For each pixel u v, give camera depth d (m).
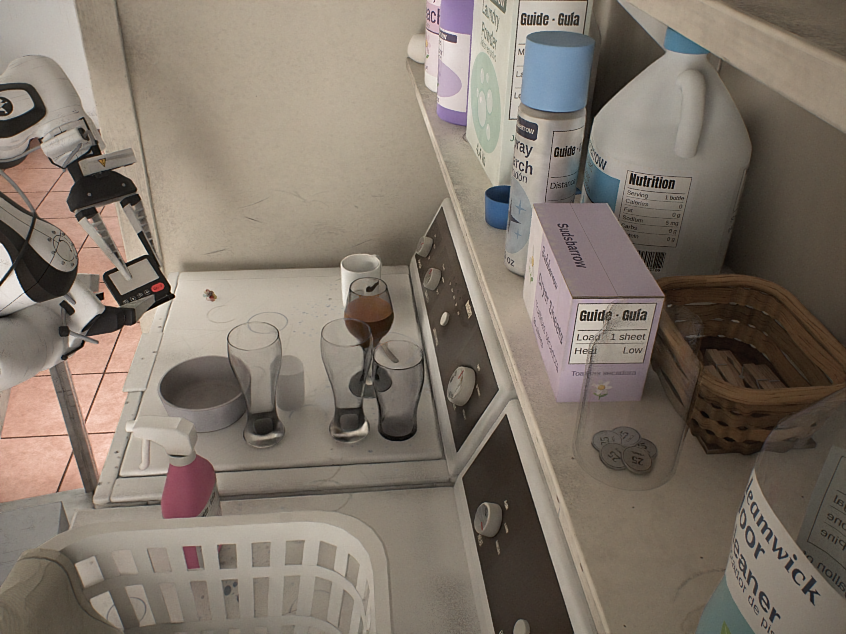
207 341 1.488
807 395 0.543
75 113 1.281
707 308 0.690
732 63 0.293
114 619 0.977
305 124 1.642
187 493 0.967
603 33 1.221
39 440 2.563
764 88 0.772
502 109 0.948
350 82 1.605
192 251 1.773
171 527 0.800
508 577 0.951
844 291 0.661
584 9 0.889
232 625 0.861
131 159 1.296
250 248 1.786
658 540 0.521
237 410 1.277
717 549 0.516
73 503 2.138
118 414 2.685
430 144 1.698
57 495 2.161
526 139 0.741
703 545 0.519
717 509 0.546
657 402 0.647
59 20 4.618
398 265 1.854
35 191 4.231
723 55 0.299
